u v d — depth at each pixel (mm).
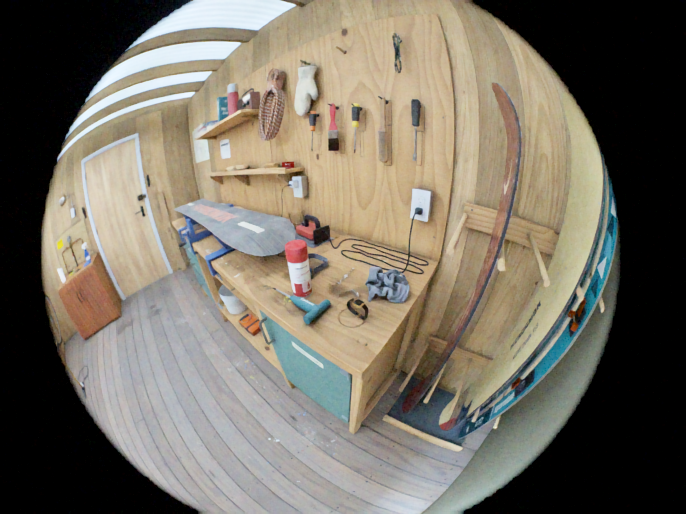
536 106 299
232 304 1520
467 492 249
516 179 287
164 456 523
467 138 544
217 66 1199
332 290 691
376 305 614
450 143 582
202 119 1718
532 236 467
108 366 980
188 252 1676
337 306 622
